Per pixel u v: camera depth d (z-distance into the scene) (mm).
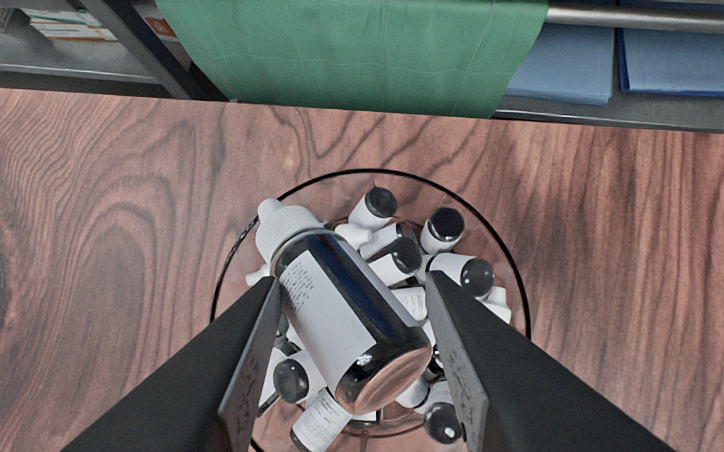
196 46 692
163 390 71
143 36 702
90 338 412
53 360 410
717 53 1013
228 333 89
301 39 629
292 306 116
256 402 88
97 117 474
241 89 808
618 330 375
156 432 62
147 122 467
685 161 407
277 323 114
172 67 795
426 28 570
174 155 454
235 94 852
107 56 1187
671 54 1023
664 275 383
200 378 74
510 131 430
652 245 390
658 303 377
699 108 1008
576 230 399
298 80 741
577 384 70
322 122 450
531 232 402
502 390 69
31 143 473
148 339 407
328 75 725
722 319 370
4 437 395
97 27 1143
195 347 84
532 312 384
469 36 577
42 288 429
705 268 382
